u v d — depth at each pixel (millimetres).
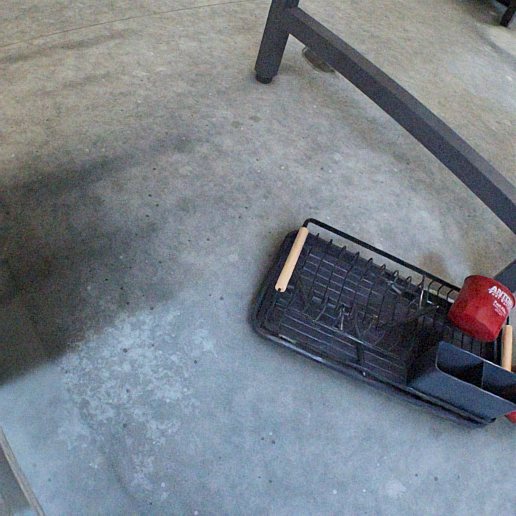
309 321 737
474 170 742
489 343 783
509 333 703
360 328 751
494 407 598
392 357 731
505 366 665
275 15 950
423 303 811
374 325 760
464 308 683
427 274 778
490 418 630
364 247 790
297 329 724
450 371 656
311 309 733
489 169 743
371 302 786
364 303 782
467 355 609
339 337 732
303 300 758
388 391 673
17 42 1010
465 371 641
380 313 718
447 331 787
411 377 643
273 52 1023
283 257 805
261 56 1053
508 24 1903
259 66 1077
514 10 1832
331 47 872
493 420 636
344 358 712
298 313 685
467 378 626
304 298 741
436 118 795
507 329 709
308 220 750
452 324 798
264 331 686
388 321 771
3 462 344
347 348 723
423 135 797
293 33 935
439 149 783
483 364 601
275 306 744
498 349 722
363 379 674
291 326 724
